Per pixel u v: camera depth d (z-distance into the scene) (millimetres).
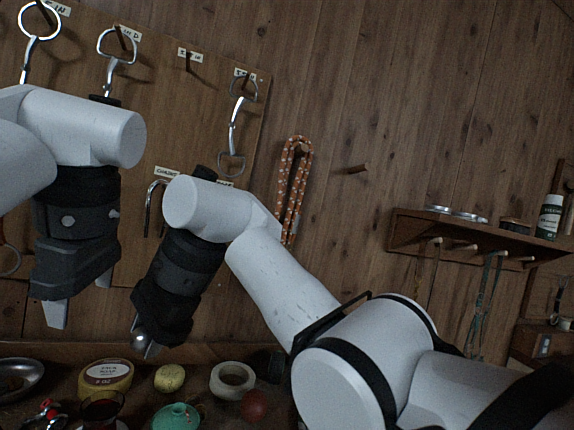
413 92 899
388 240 920
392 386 177
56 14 507
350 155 842
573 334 1293
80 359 622
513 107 1082
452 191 1015
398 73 869
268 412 610
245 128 702
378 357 186
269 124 742
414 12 864
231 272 754
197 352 718
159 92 623
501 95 1050
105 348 638
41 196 280
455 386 172
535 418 141
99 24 568
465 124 999
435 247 928
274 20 713
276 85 735
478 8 956
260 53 711
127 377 576
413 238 945
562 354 1278
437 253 919
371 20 813
